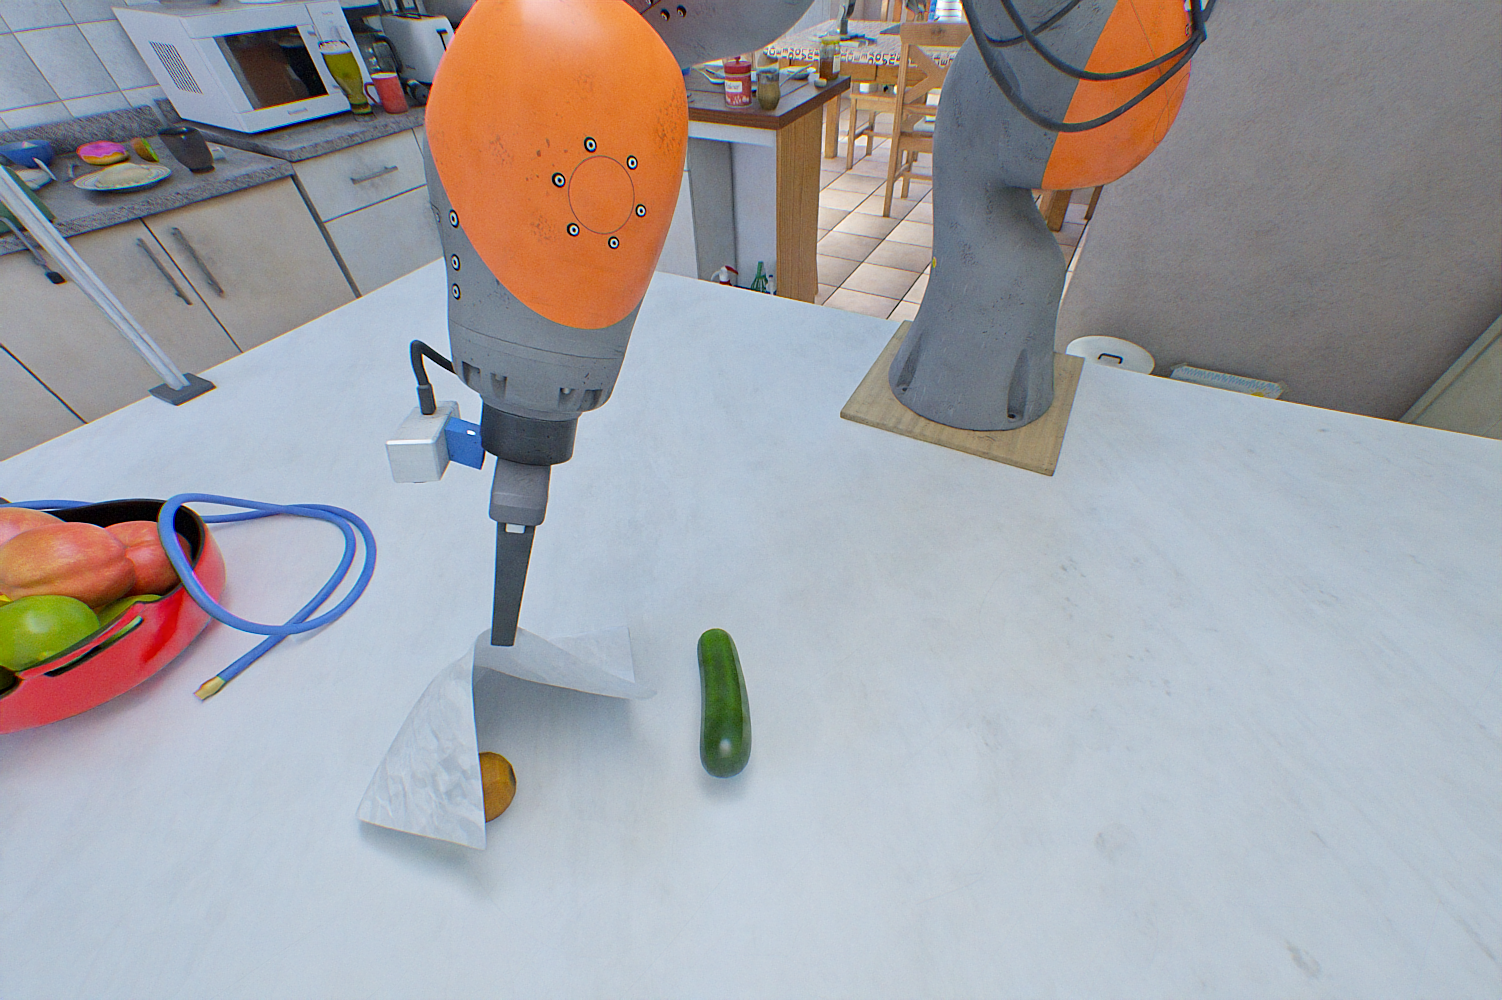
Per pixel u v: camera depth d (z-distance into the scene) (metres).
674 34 0.355
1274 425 0.850
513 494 0.356
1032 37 0.458
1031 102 0.585
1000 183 0.701
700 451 0.849
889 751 0.547
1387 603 0.643
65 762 0.568
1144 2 0.519
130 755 0.569
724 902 0.469
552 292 0.315
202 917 0.477
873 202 3.958
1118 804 0.511
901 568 0.694
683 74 2.407
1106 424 0.864
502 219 0.294
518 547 0.396
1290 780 0.522
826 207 3.926
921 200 3.961
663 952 0.449
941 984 0.431
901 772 0.534
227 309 1.805
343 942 0.461
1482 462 0.784
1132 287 1.958
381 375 1.012
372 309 1.177
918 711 0.573
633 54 0.284
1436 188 1.540
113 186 1.596
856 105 4.148
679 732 0.566
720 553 0.718
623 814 0.517
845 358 1.005
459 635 0.648
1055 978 0.433
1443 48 1.406
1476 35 1.376
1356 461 0.794
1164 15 0.534
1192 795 0.515
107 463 0.867
